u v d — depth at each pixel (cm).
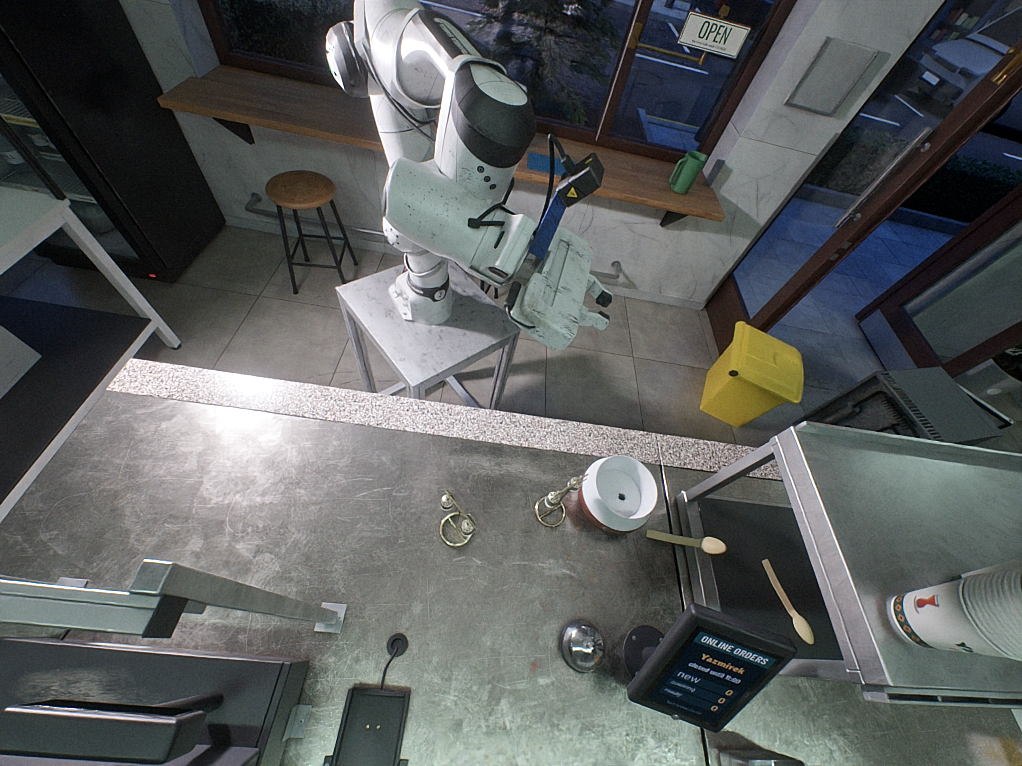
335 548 74.0
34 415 139.0
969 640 39.8
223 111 165.5
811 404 244.7
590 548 82.4
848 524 53.6
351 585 71.1
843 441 62.0
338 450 84.7
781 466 62.8
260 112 169.9
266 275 225.7
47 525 67.8
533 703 66.0
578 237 55.0
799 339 279.8
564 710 66.2
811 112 174.9
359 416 90.1
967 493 60.5
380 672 64.8
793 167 195.1
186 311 202.3
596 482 84.9
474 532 80.1
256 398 88.1
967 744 73.6
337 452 84.5
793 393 189.1
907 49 159.9
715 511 87.3
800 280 195.6
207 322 200.8
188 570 26.8
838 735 70.9
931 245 413.5
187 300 206.3
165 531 70.6
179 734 33.4
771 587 79.8
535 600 75.0
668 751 65.5
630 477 87.0
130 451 77.1
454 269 135.9
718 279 255.7
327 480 80.8
